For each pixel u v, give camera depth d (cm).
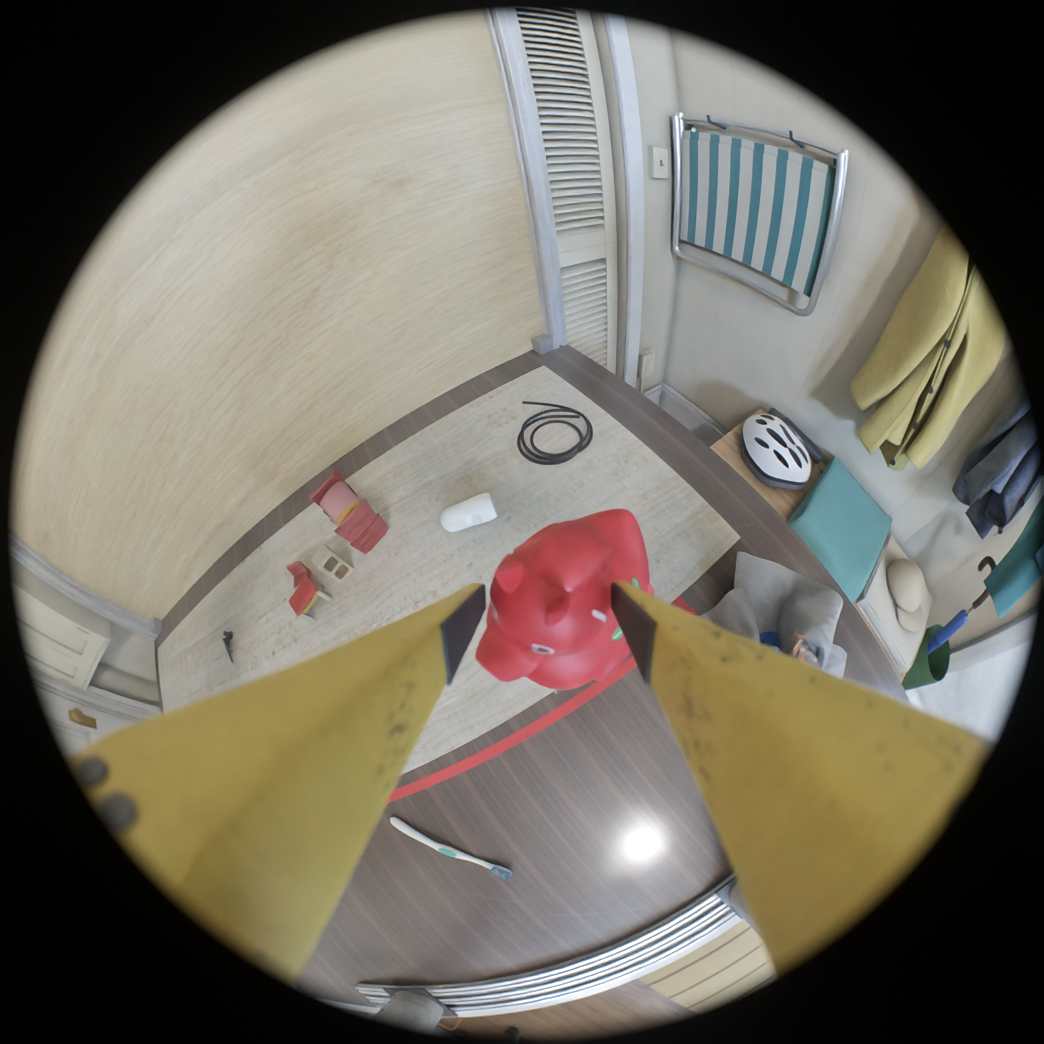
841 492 69.2
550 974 15.0
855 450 68.8
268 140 12.3
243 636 50.4
